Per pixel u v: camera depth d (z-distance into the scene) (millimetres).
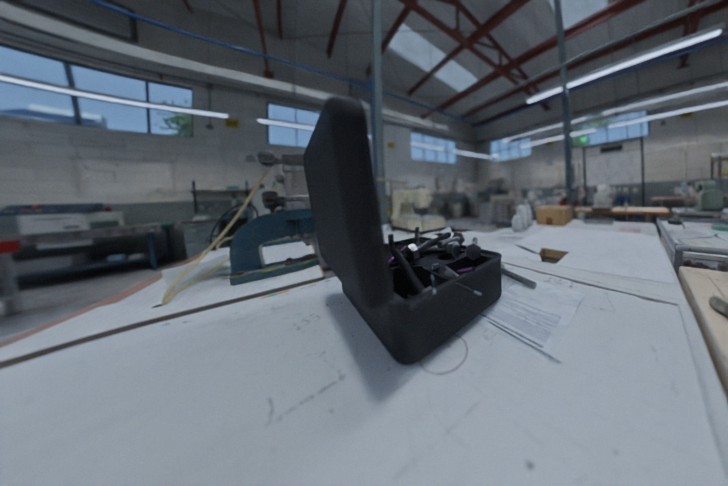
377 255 217
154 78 2862
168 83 3011
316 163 287
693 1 2817
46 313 1516
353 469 144
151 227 2530
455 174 8561
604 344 277
